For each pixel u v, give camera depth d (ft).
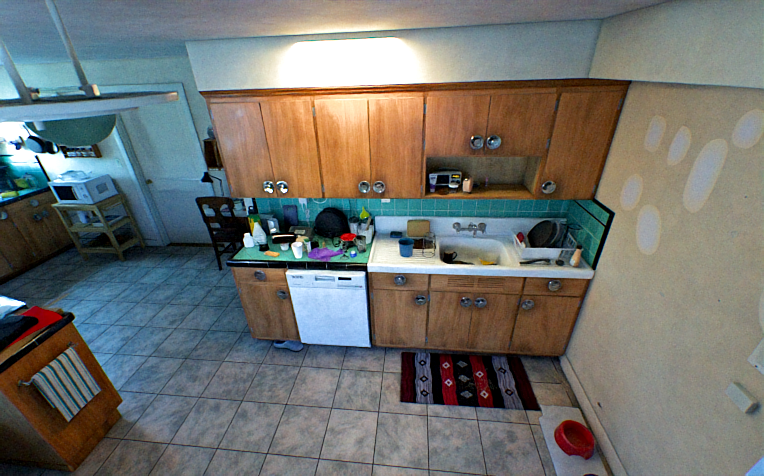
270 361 8.944
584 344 7.431
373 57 6.240
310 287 7.955
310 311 8.368
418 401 7.685
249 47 6.390
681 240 4.810
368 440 6.947
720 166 4.221
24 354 5.645
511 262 7.553
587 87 6.151
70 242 15.178
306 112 6.901
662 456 5.081
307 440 6.992
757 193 3.761
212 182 12.222
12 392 5.537
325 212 8.590
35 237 13.736
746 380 3.838
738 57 3.200
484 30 5.842
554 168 6.901
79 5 3.064
